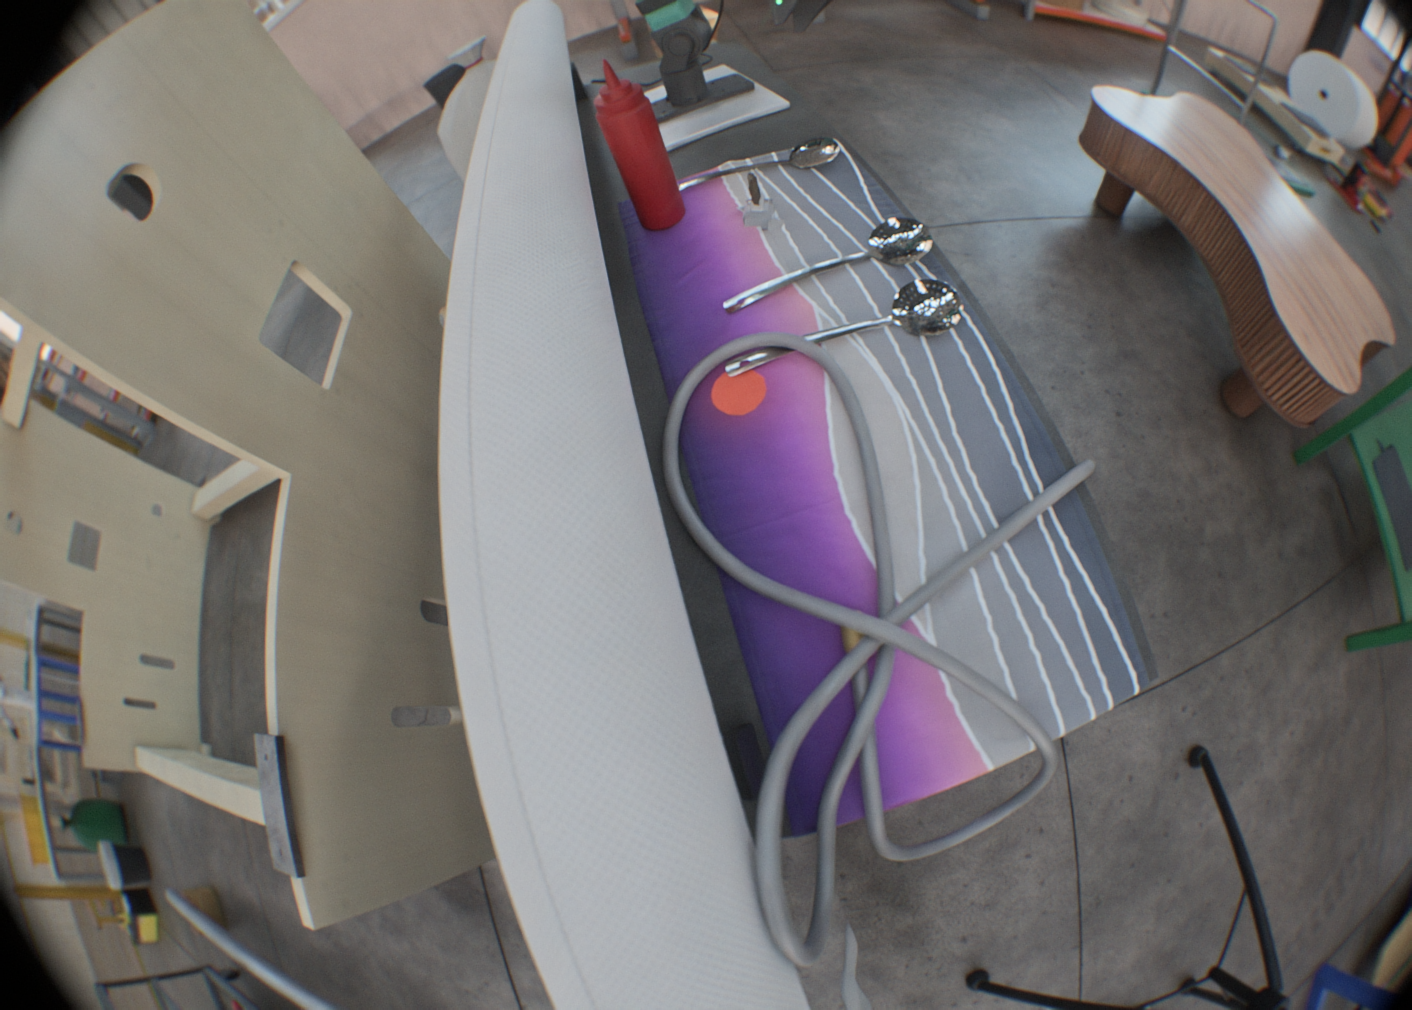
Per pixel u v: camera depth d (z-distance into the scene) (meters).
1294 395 0.585
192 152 0.256
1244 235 0.611
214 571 1.356
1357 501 0.674
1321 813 0.469
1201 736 0.675
